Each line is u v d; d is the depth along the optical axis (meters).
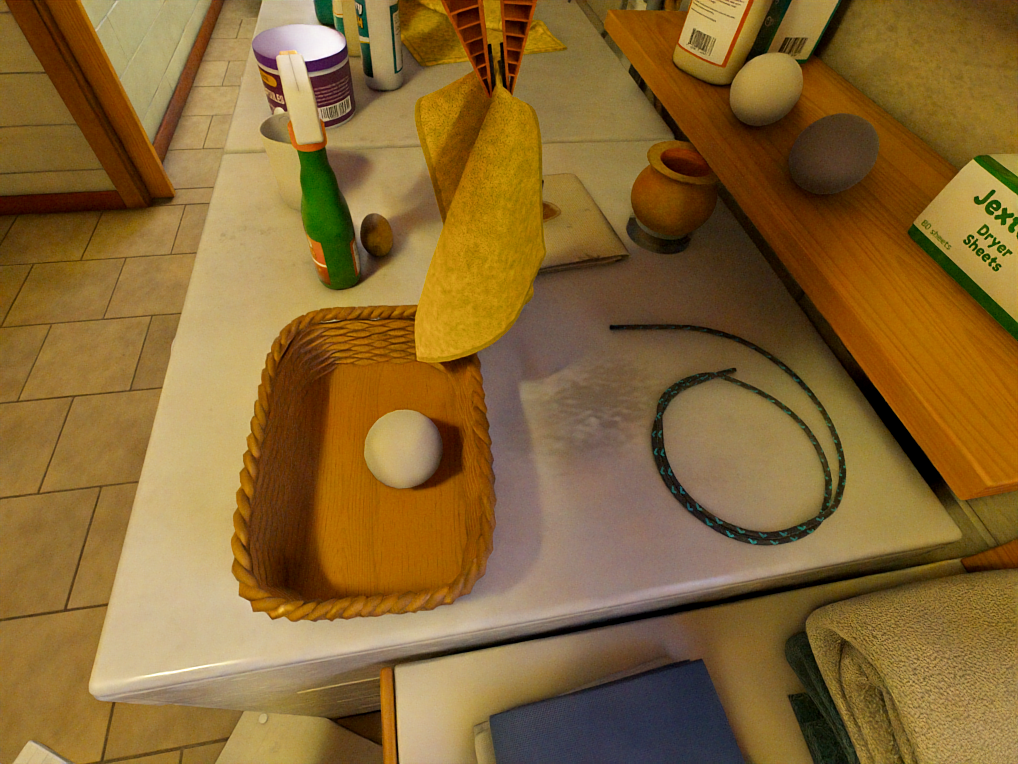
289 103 0.413
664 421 0.504
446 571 0.398
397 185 0.712
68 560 1.294
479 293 0.366
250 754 1.076
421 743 0.405
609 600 0.401
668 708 0.402
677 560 0.422
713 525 0.437
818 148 0.414
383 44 0.812
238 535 0.339
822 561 0.431
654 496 0.456
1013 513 0.487
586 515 0.441
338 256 0.541
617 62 1.013
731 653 0.459
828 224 0.429
